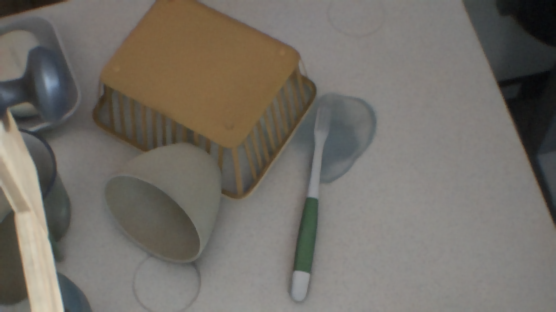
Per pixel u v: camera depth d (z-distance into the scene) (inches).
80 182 37.06
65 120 37.45
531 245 35.87
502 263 35.65
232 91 34.54
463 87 38.19
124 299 35.43
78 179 37.10
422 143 37.37
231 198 36.47
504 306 35.09
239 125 34.11
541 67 70.79
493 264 35.64
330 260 35.80
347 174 36.97
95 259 35.98
